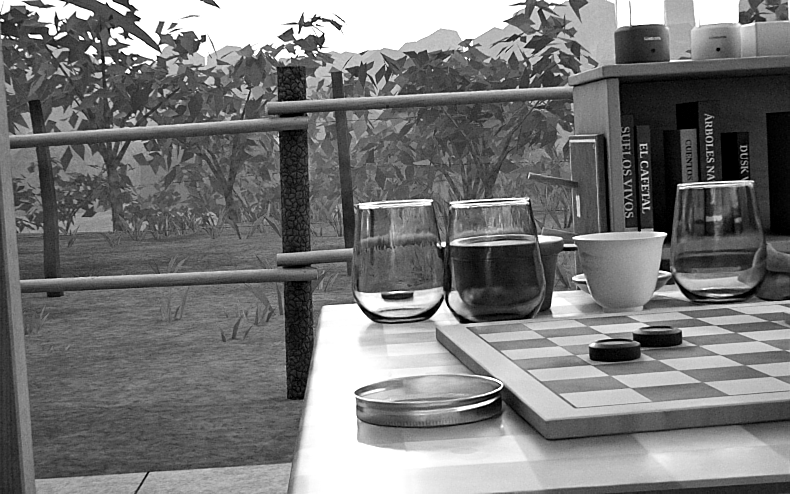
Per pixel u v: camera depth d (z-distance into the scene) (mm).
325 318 1315
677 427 745
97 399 5384
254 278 4860
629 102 2526
